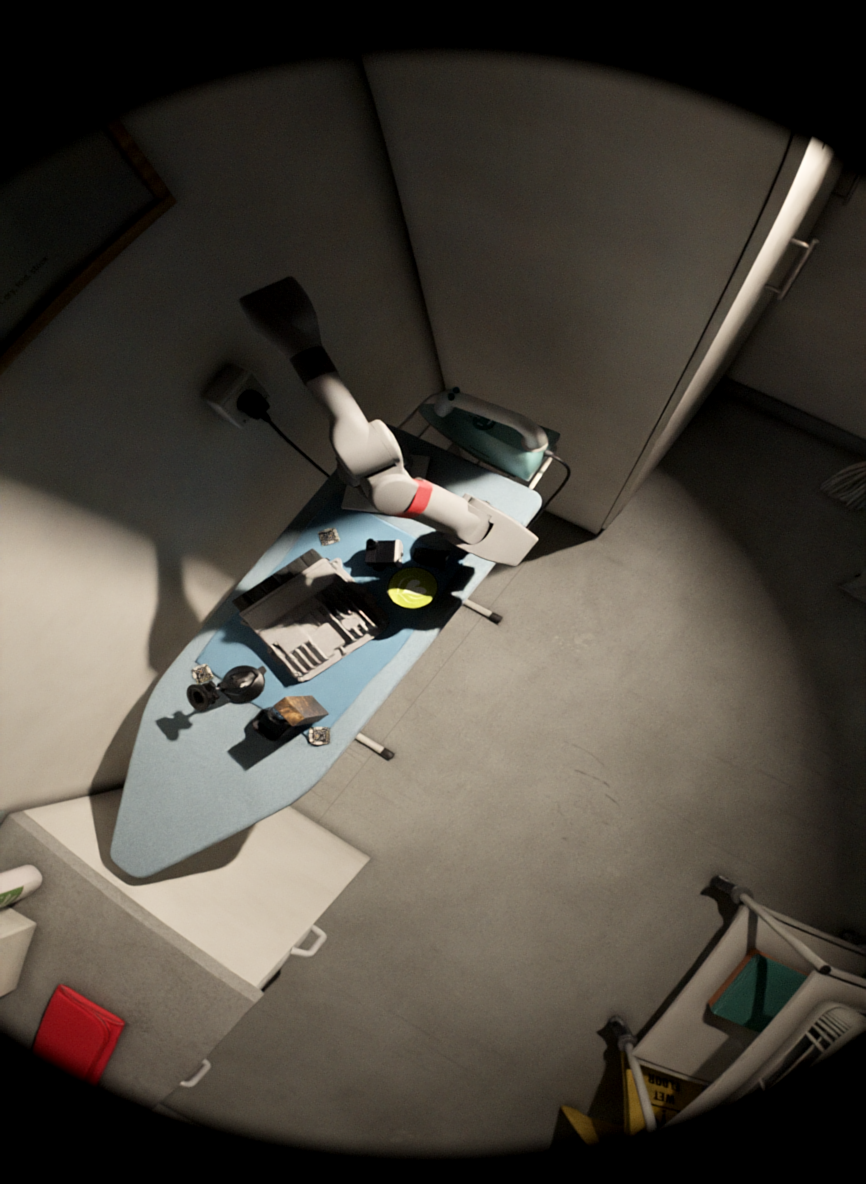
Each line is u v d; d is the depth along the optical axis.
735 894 1.517
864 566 1.771
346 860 1.671
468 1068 1.603
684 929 1.621
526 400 1.284
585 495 1.637
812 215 0.929
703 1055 1.359
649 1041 1.390
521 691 1.834
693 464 1.915
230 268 0.697
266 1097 1.646
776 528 1.835
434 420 1.090
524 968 1.655
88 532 0.801
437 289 1.035
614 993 1.604
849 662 1.719
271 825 1.637
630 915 1.651
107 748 1.225
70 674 0.965
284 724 0.980
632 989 1.600
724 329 0.828
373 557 1.012
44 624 0.839
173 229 0.592
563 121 0.559
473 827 1.766
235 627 1.067
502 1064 1.594
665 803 1.708
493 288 0.949
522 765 1.786
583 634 1.846
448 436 1.103
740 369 1.797
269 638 1.017
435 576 1.038
